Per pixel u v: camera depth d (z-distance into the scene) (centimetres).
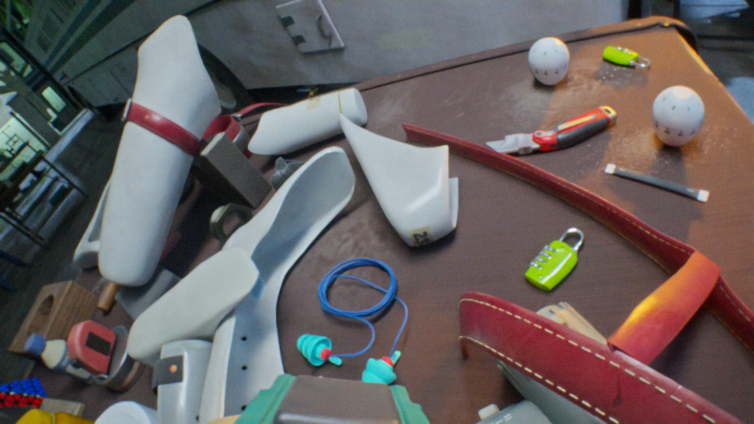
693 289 18.5
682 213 32.1
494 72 59.1
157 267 51.9
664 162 36.4
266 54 187.5
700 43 158.1
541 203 39.8
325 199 48.5
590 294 31.4
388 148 43.2
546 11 100.8
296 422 7.9
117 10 225.4
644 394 13.3
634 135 40.3
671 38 48.2
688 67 43.3
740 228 28.3
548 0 97.7
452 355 33.1
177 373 33.7
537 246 36.8
